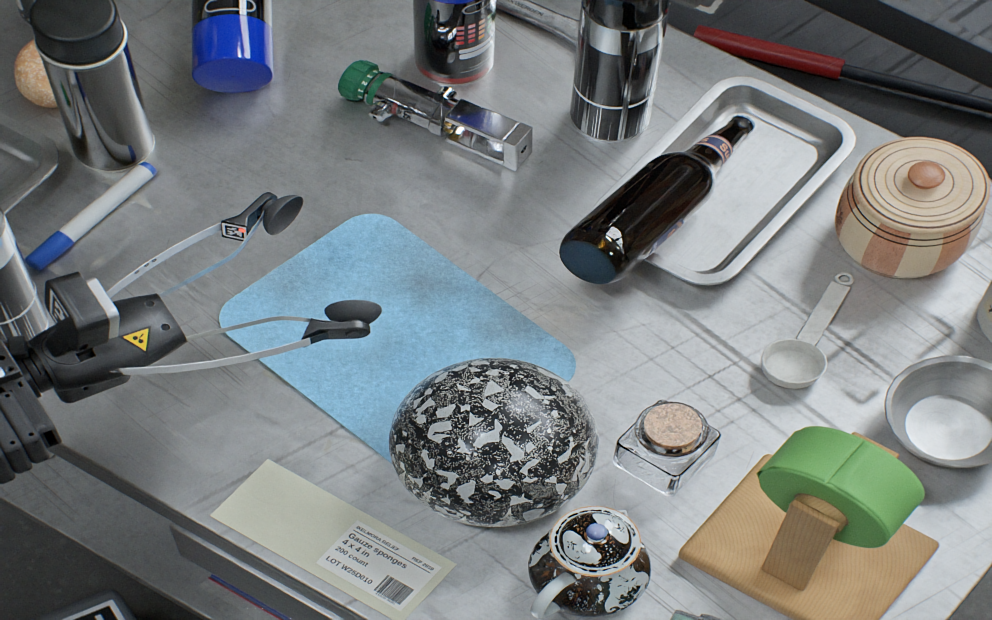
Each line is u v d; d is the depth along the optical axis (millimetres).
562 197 1913
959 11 1930
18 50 1976
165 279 1868
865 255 1842
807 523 1590
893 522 1569
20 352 1628
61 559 2538
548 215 1904
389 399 1815
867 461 1559
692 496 1781
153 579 2279
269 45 1932
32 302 1780
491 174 1923
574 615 1703
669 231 1825
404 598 1734
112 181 1913
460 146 1931
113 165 1904
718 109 1946
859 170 1808
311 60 1976
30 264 1860
